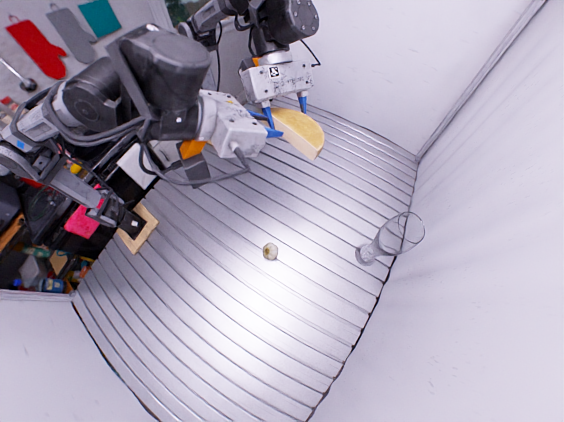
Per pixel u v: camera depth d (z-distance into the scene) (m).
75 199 0.290
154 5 0.723
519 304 0.107
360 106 0.677
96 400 0.224
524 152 0.162
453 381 0.127
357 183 0.615
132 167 0.765
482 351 0.118
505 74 0.232
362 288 0.467
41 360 0.200
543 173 0.127
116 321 0.391
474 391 0.101
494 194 0.205
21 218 0.485
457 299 0.197
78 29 0.491
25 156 0.152
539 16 0.149
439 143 0.517
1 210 0.400
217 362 0.375
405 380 0.190
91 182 0.637
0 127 0.402
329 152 0.673
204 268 0.484
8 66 0.340
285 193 0.591
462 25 0.264
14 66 0.370
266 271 0.486
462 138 0.367
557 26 0.116
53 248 0.500
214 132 0.201
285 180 0.613
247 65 0.279
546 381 0.059
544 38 0.139
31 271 0.641
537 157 0.138
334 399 0.302
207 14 0.236
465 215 0.267
